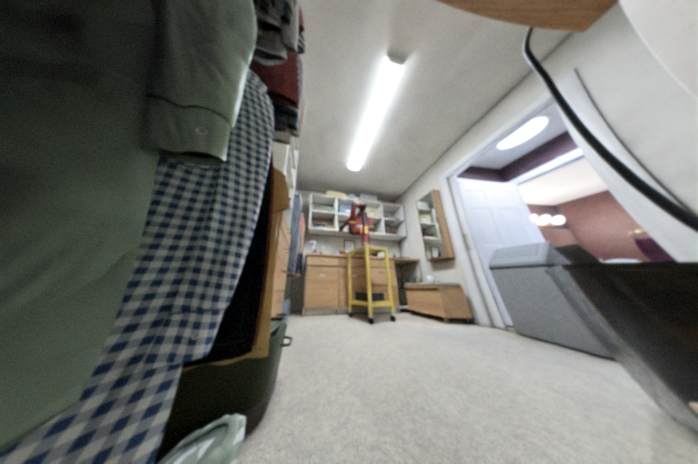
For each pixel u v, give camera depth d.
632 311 0.638
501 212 2.349
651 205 1.137
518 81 1.737
